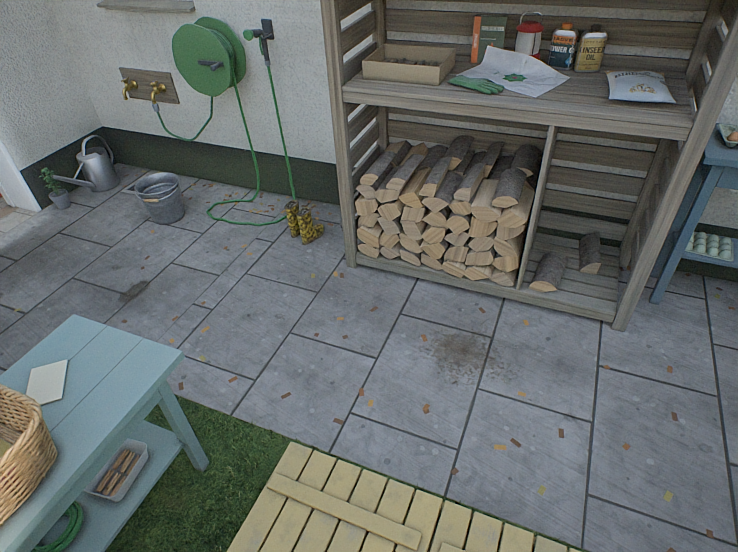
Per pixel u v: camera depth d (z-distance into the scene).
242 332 2.381
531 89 1.915
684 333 2.234
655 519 1.636
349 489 1.539
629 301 2.141
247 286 2.637
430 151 2.578
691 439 1.843
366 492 1.529
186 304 2.553
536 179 2.356
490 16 2.051
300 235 2.969
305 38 2.570
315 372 2.174
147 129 3.468
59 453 1.243
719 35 1.741
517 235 2.189
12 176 3.167
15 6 2.919
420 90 1.970
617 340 2.224
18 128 3.089
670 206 1.817
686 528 1.610
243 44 2.738
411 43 2.333
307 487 1.536
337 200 3.182
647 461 1.787
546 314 2.368
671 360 2.124
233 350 2.296
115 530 1.501
